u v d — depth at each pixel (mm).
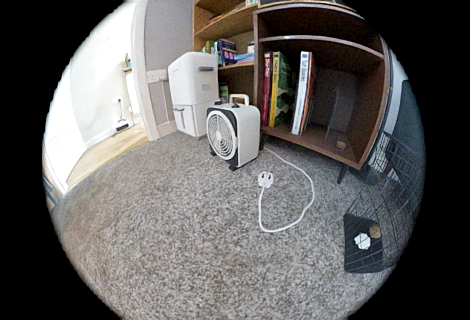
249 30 508
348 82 345
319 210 275
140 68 438
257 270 173
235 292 136
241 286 146
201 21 487
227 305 113
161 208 296
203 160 502
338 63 268
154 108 649
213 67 492
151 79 534
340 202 281
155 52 454
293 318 70
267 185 364
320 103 521
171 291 122
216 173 431
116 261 131
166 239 221
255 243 225
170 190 357
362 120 261
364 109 245
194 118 580
